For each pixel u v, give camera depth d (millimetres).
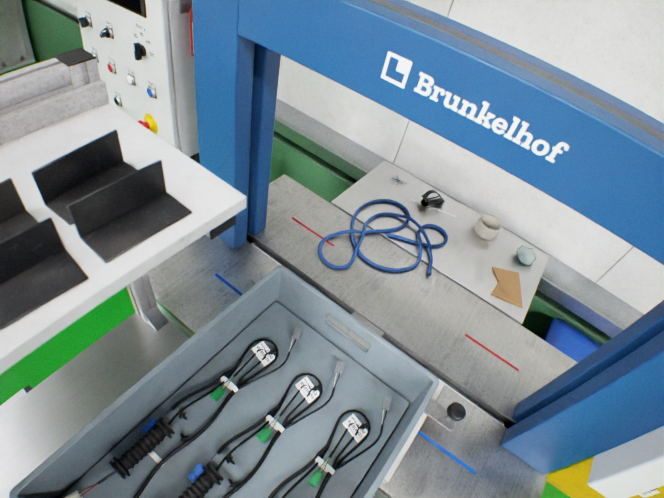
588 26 1047
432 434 854
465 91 489
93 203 339
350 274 1121
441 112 524
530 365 1027
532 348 1066
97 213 349
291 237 1174
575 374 738
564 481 1543
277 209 1244
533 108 451
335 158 1721
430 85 512
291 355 812
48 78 428
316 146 1749
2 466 631
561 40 1112
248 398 735
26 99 424
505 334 1082
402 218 1333
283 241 1157
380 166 1517
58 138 438
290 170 2003
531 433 774
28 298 297
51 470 503
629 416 600
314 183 1949
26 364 1530
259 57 763
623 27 992
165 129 1011
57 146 429
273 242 1147
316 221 1242
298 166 1951
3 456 644
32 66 430
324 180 1895
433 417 842
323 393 770
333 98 1745
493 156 515
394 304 1079
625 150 413
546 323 1577
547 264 1487
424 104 533
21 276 308
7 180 323
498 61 465
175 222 385
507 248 1334
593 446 687
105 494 576
